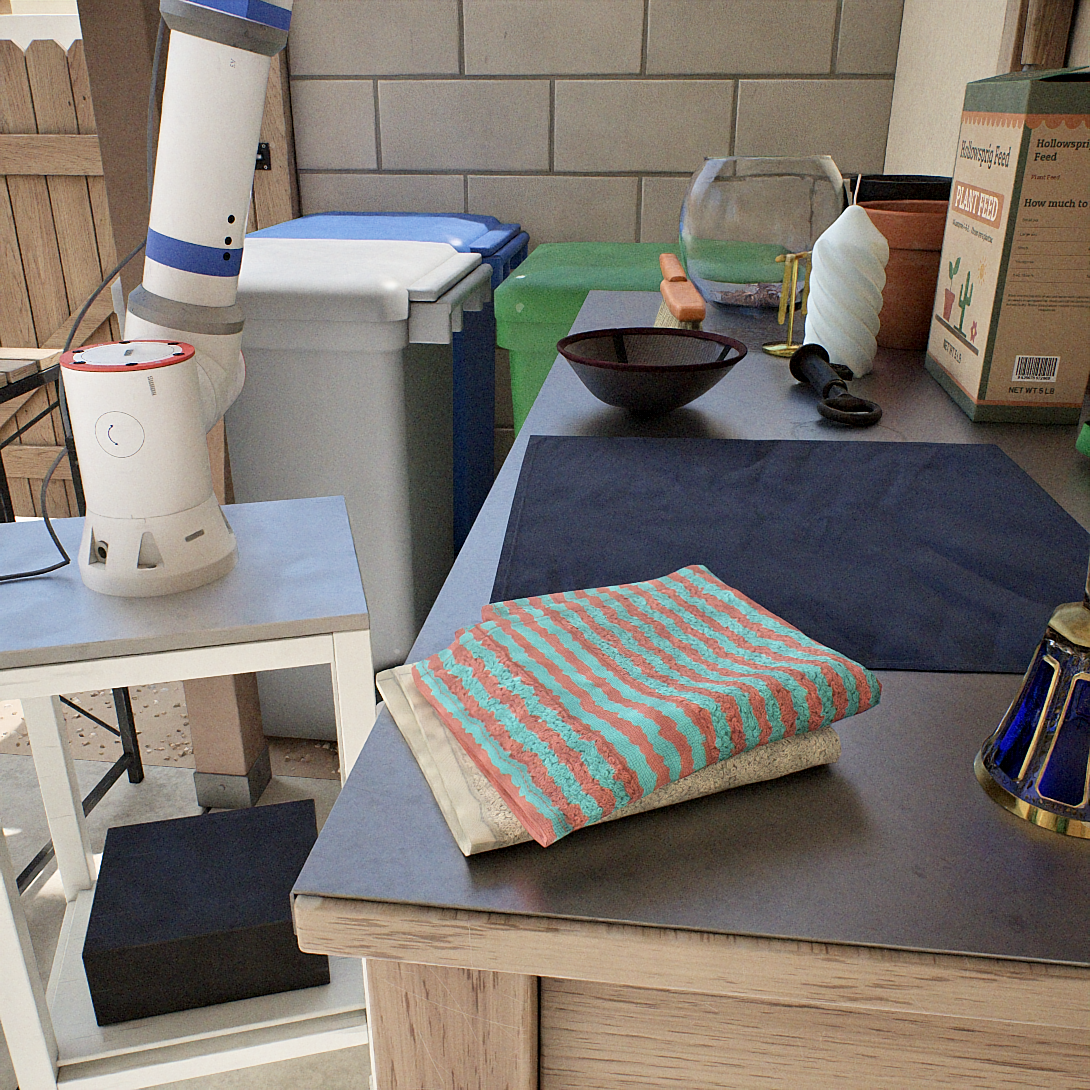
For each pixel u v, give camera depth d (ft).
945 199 3.993
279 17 3.133
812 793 1.326
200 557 3.239
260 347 5.319
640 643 1.476
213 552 3.279
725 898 1.152
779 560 1.986
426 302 5.251
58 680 2.942
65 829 4.148
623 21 7.425
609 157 7.793
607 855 1.217
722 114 7.581
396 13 7.591
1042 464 2.515
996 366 2.777
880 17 7.214
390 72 7.754
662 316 3.770
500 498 2.299
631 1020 1.282
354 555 3.474
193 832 4.093
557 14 7.460
